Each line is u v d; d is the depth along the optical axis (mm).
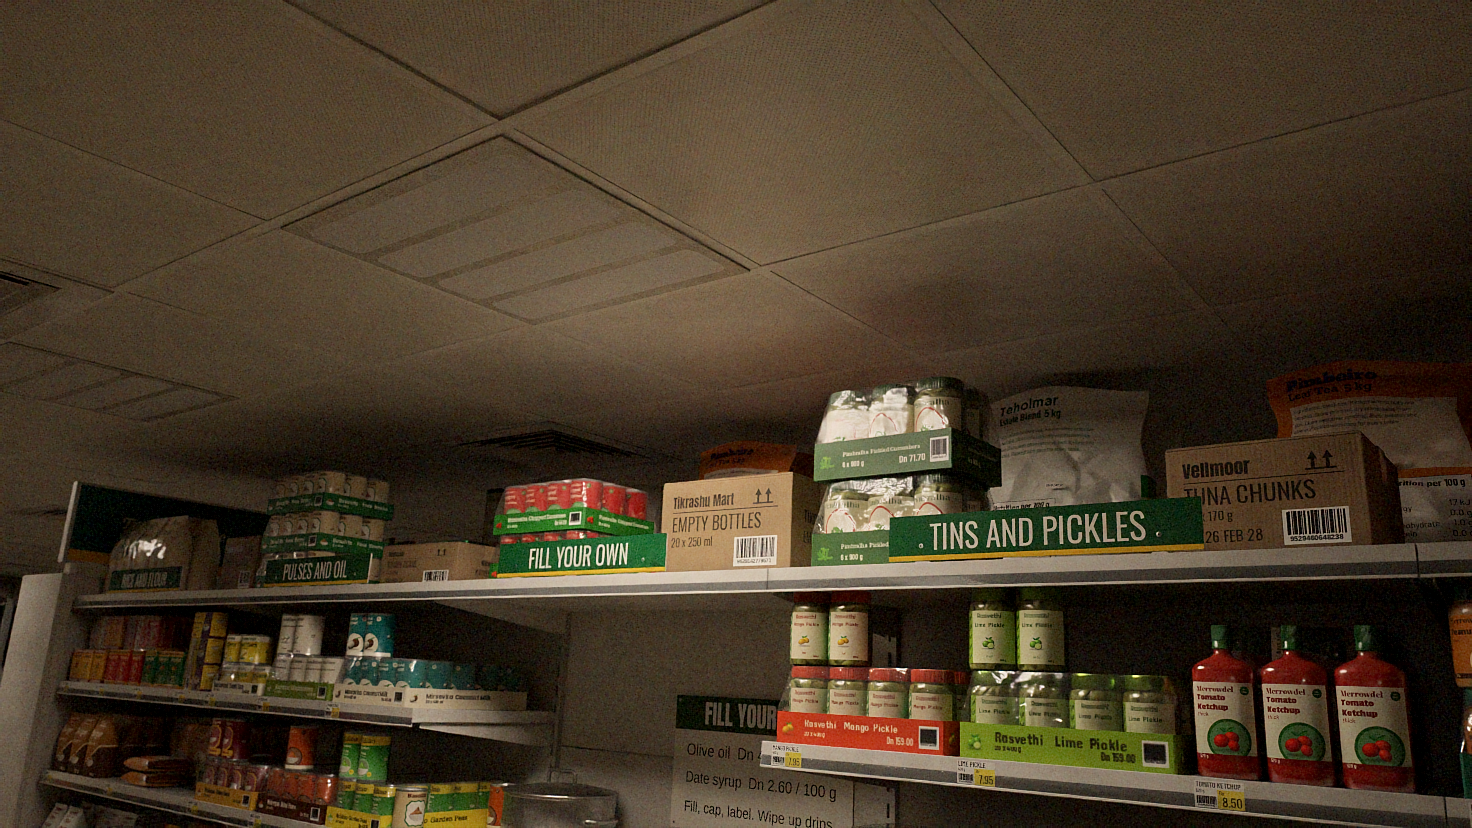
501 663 2996
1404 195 1542
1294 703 1392
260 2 1220
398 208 1723
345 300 2185
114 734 3469
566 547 2275
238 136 1531
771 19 1204
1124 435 2331
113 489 3919
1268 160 1463
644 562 2127
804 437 3174
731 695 2486
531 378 2689
